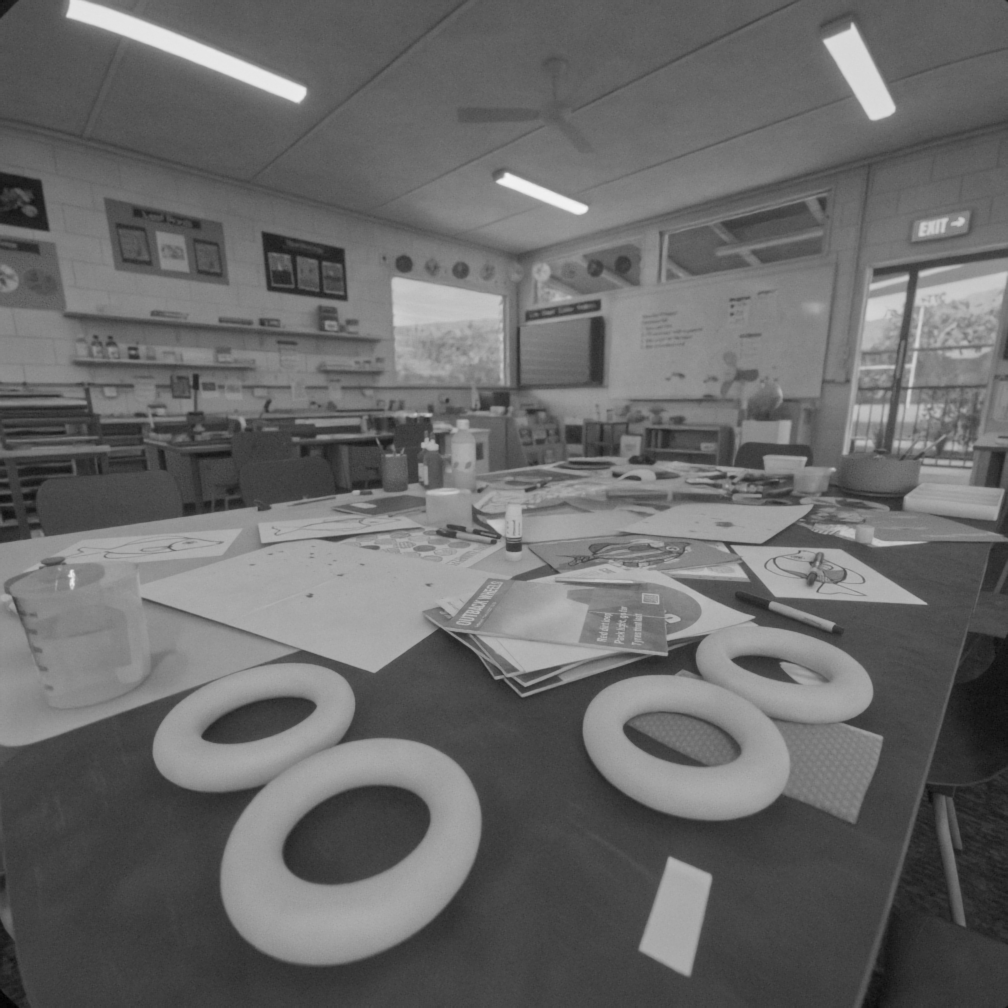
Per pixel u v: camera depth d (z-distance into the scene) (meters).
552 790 0.368
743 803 0.329
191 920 0.277
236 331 4.874
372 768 0.360
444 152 4.202
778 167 4.542
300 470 1.827
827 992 0.241
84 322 4.090
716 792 0.329
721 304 5.416
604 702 0.420
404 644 0.588
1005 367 4.016
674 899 0.287
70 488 1.411
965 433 7.573
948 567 0.837
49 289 3.920
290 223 5.079
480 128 3.835
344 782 0.355
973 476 4.236
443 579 0.792
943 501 1.188
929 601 0.699
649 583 0.728
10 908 0.281
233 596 0.715
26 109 3.502
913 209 4.253
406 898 0.260
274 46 2.934
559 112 3.101
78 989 0.242
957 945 0.499
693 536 1.012
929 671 0.522
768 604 0.670
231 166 4.423
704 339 5.598
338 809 0.352
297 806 0.329
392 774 0.359
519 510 0.876
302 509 1.318
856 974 0.249
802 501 1.352
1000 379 4.045
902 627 0.622
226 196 4.662
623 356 6.323
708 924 0.273
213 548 0.977
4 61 2.939
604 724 0.392
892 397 6.183
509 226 6.027
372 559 0.878
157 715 0.458
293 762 0.373
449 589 0.752
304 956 0.244
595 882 0.297
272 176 4.624
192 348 4.640
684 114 3.676
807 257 4.806
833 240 4.663
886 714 0.452
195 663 0.549
